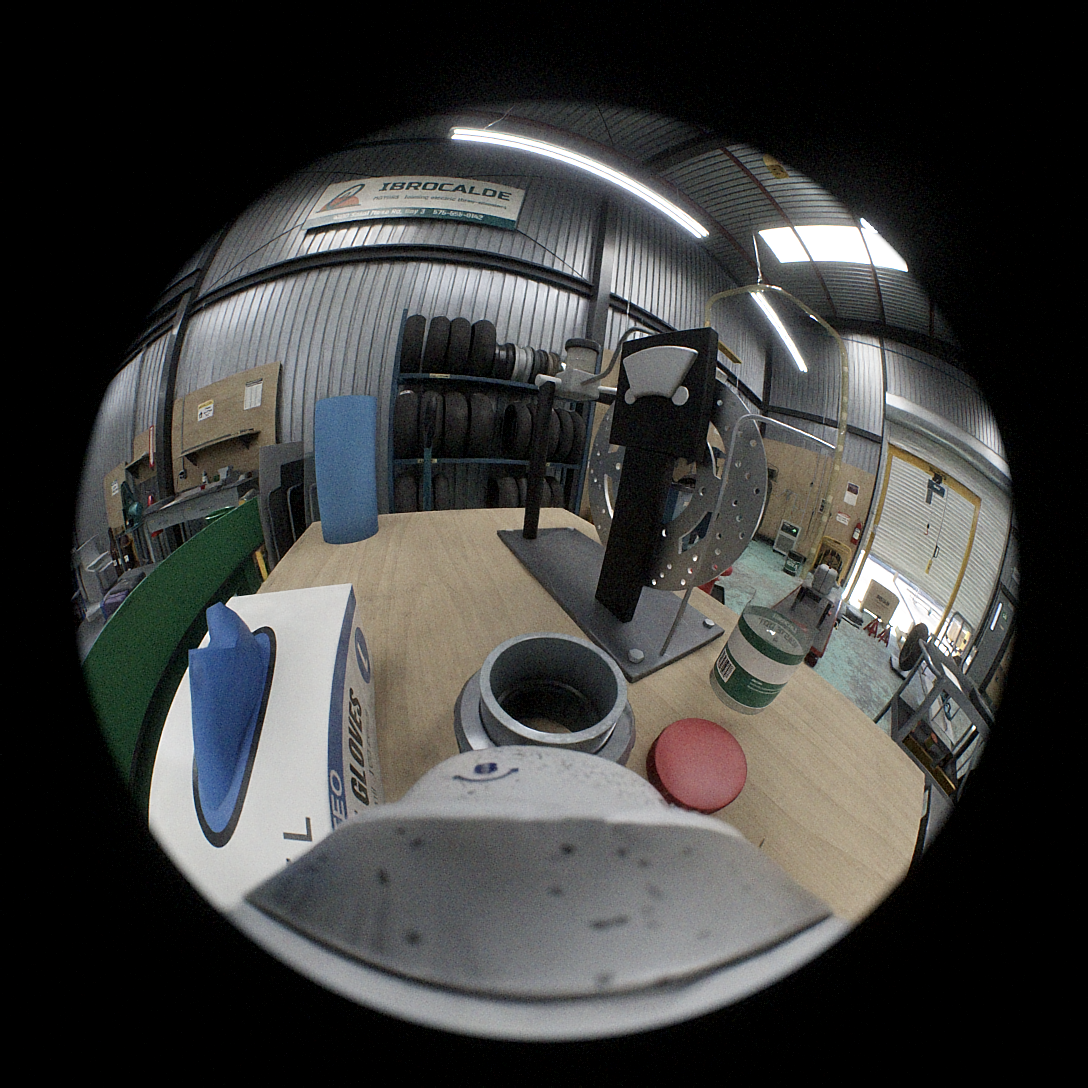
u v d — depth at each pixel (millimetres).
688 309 2641
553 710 188
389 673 209
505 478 2416
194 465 1010
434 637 262
